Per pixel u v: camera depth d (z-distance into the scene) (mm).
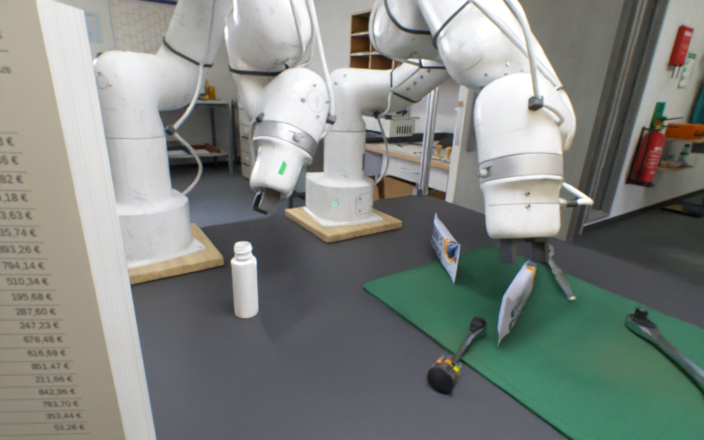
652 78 3230
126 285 250
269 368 381
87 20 4131
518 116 355
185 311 468
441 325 457
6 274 208
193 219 3264
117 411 244
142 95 504
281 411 331
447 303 505
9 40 172
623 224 3646
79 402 240
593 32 1684
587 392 363
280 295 513
